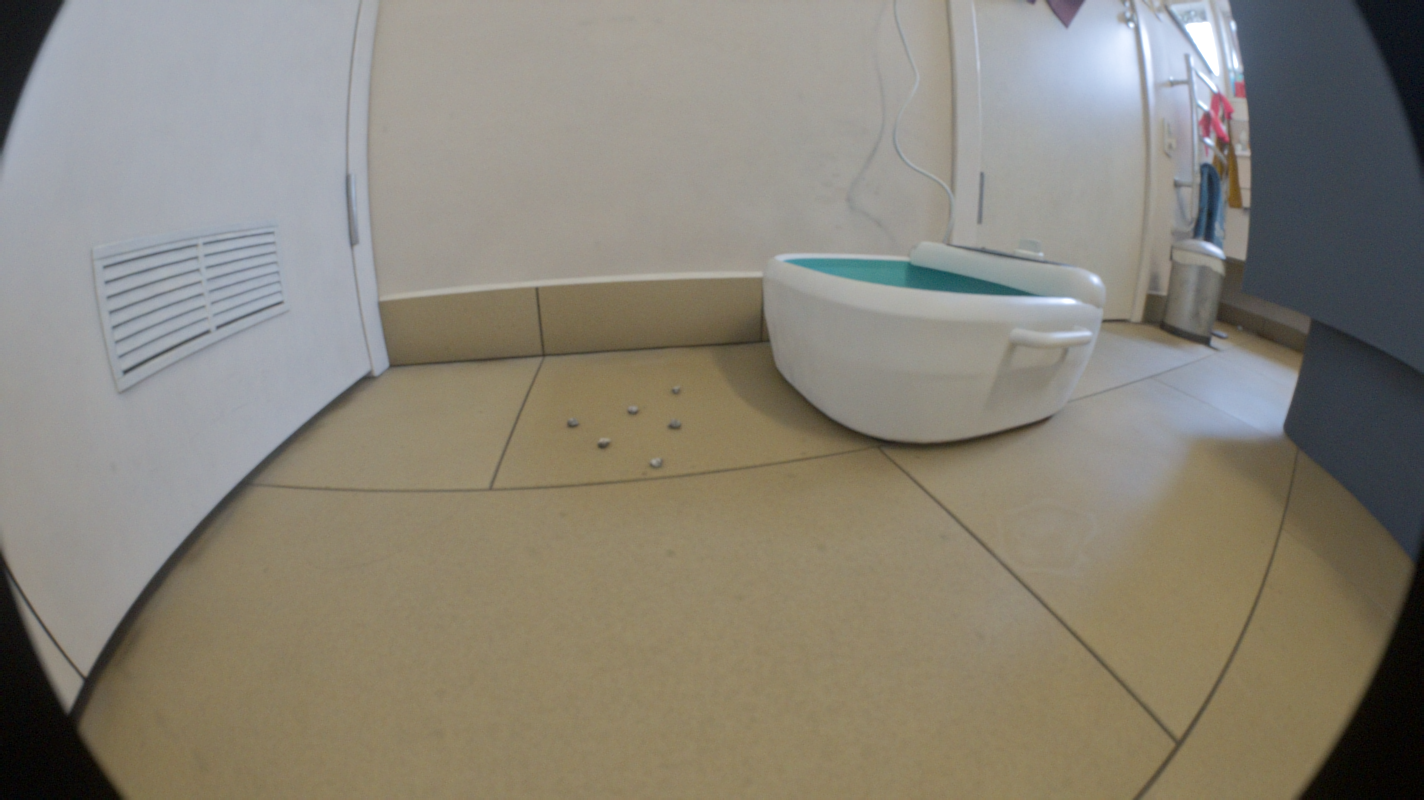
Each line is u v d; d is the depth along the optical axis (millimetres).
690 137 499
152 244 107
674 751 113
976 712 112
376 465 273
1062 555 185
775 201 551
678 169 510
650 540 229
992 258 421
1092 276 299
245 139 187
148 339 110
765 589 195
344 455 279
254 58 164
